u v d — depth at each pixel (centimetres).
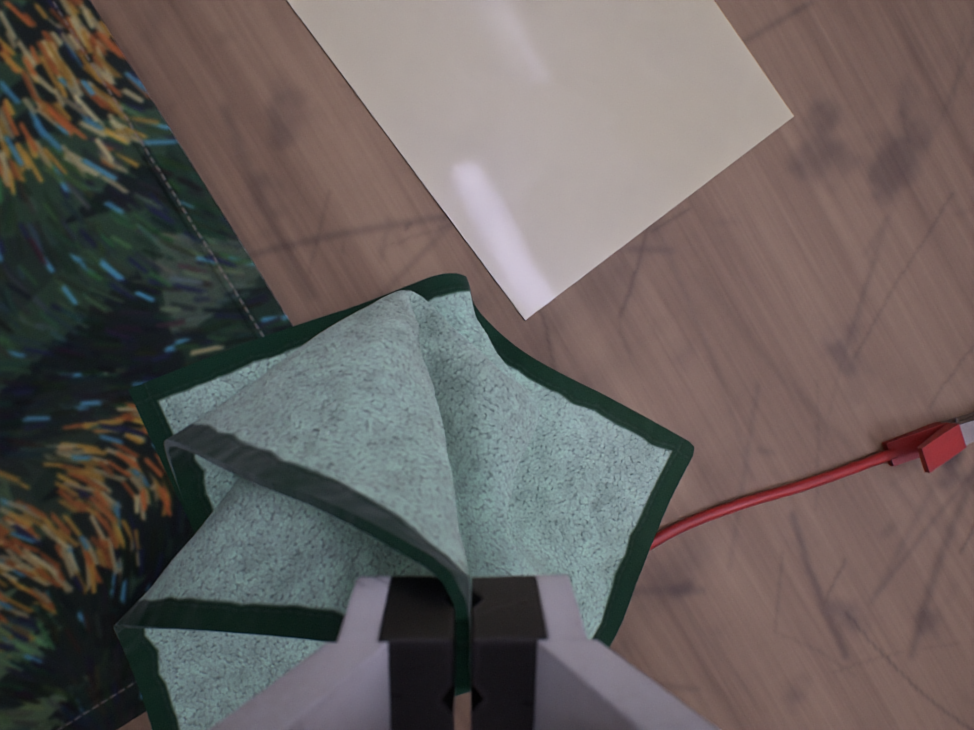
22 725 18.0
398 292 18.2
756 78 20.3
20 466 18.0
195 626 15.0
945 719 21.2
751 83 20.2
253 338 18.6
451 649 7.8
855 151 20.7
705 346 20.3
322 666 7.2
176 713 18.2
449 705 8.1
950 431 20.0
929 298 21.0
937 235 21.1
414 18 19.1
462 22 19.3
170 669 18.1
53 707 18.1
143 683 17.9
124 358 18.2
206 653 18.3
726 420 20.4
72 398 18.1
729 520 20.4
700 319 20.2
